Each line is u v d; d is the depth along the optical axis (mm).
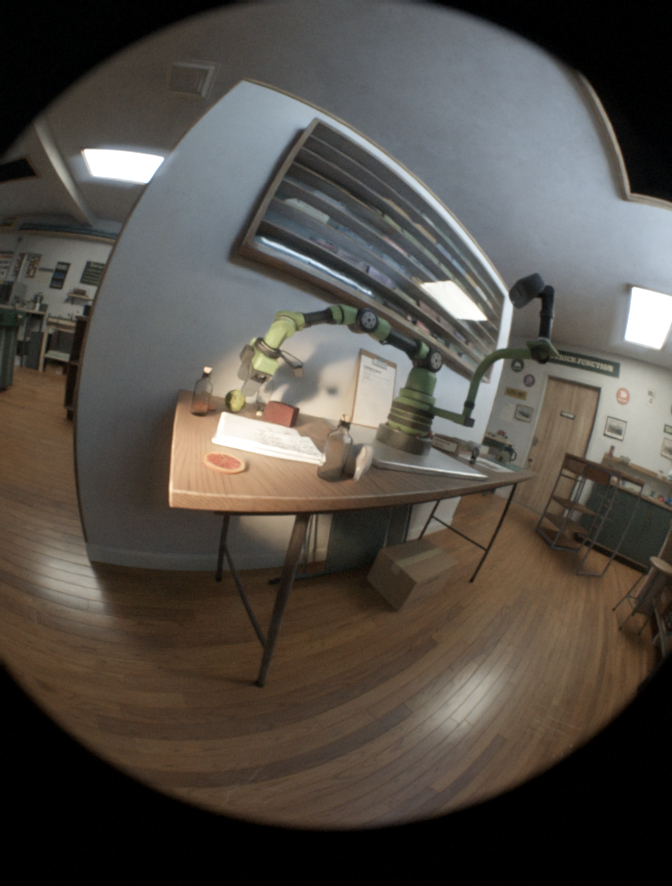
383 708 422
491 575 1303
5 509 389
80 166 842
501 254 1858
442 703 420
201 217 596
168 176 477
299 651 636
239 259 708
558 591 1046
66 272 2191
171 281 616
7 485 491
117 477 646
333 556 1095
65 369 2458
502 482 744
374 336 643
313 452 443
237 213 651
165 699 264
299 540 405
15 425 880
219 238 652
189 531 827
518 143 626
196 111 765
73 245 2100
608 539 1524
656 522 961
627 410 1874
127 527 684
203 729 220
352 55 365
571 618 731
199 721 243
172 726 182
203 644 532
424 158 1130
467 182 1198
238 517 930
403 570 992
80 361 507
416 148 1057
